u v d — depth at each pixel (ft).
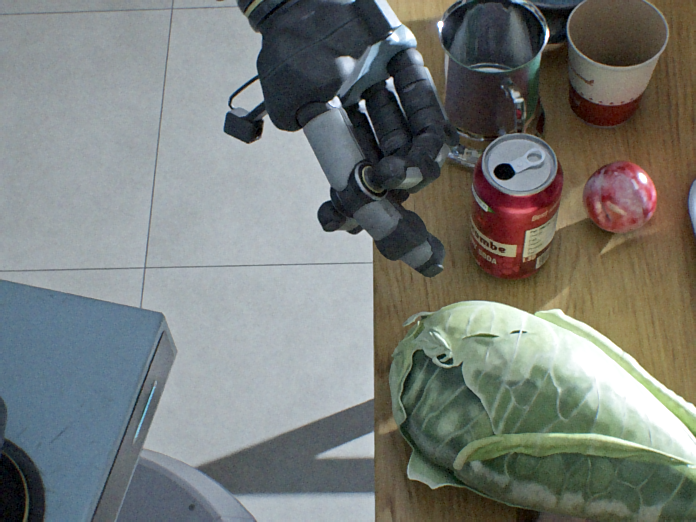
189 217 7.133
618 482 2.584
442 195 3.353
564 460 2.588
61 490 3.476
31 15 8.042
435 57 3.611
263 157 7.329
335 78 2.621
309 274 6.884
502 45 3.363
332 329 6.693
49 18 8.019
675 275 3.181
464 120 3.265
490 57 3.420
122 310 3.773
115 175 7.322
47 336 3.740
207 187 7.238
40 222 7.175
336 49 2.653
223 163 7.323
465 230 3.290
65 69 7.781
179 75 7.701
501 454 2.614
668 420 2.661
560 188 2.919
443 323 2.751
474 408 2.647
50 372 3.675
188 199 7.200
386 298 3.194
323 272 6.886
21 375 3.675
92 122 7.544
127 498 5.200
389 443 2.982
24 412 3.611
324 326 6.705
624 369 2.802
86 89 7.685
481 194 2.925
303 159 7.304
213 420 6.450
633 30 3.364
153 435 6.425
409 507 2.895
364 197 2.619
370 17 2.669
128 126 7.511
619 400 2.636
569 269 3.208
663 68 3.540
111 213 7.180
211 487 5.379
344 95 2.755
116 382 3.645
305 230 7.040
